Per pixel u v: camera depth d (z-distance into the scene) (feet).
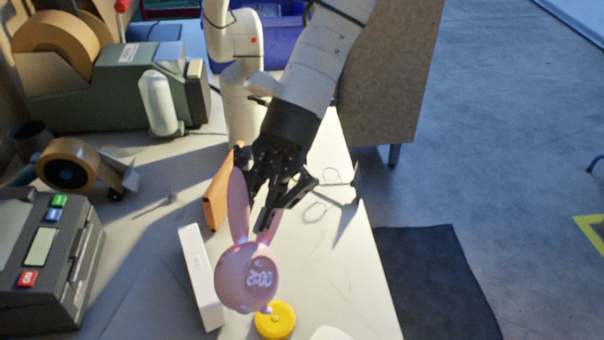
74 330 2.171
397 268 5.830
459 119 8.551
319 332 1.894
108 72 3.113
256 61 2.732
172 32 4.903
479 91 9.347
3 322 2.046
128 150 3.327
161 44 3.317
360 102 6.311
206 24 2.525
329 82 1.738
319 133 3.459
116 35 3.937
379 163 7.561
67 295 2.070
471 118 8.572
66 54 3.078
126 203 2.890
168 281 2.419
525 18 12.351
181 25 5.067
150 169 3.152
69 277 2.133
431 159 7.625
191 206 2.860
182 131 3.376
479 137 8.095
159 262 2.519
